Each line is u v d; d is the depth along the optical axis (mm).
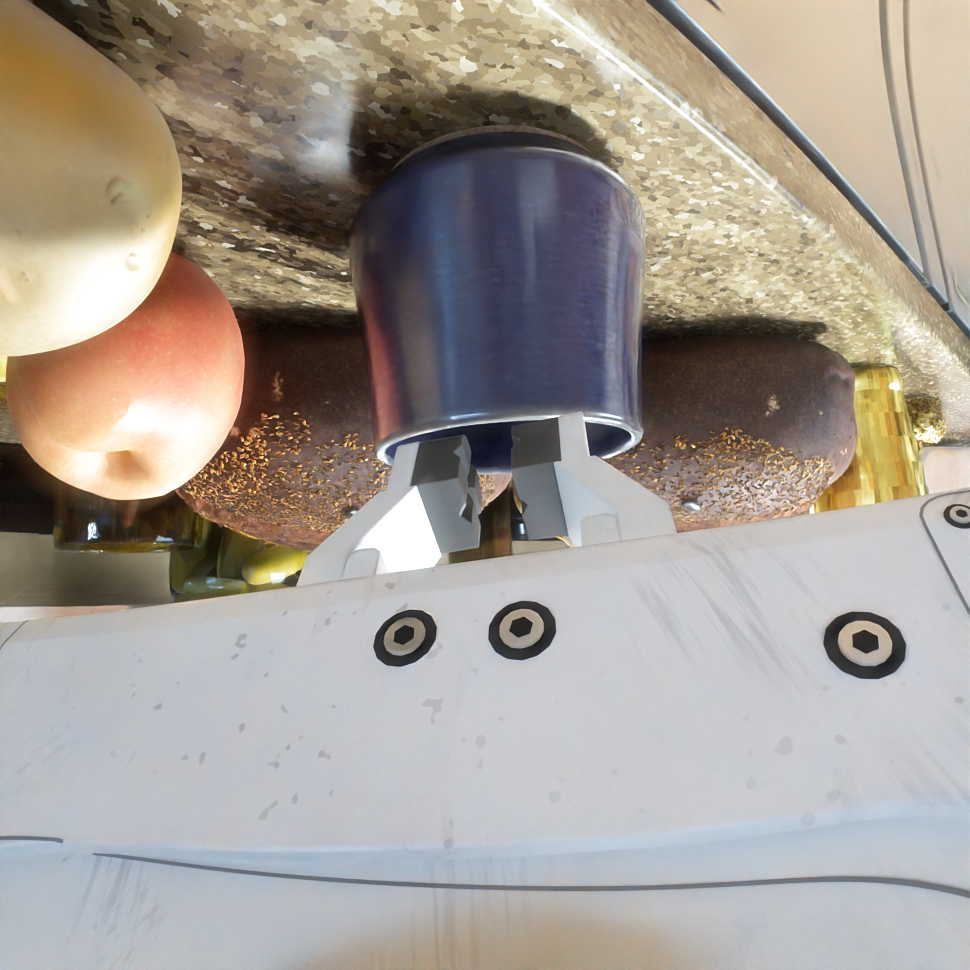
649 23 158
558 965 52
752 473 303
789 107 304
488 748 67
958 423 557
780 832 56
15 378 189
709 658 68
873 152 420
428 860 62
